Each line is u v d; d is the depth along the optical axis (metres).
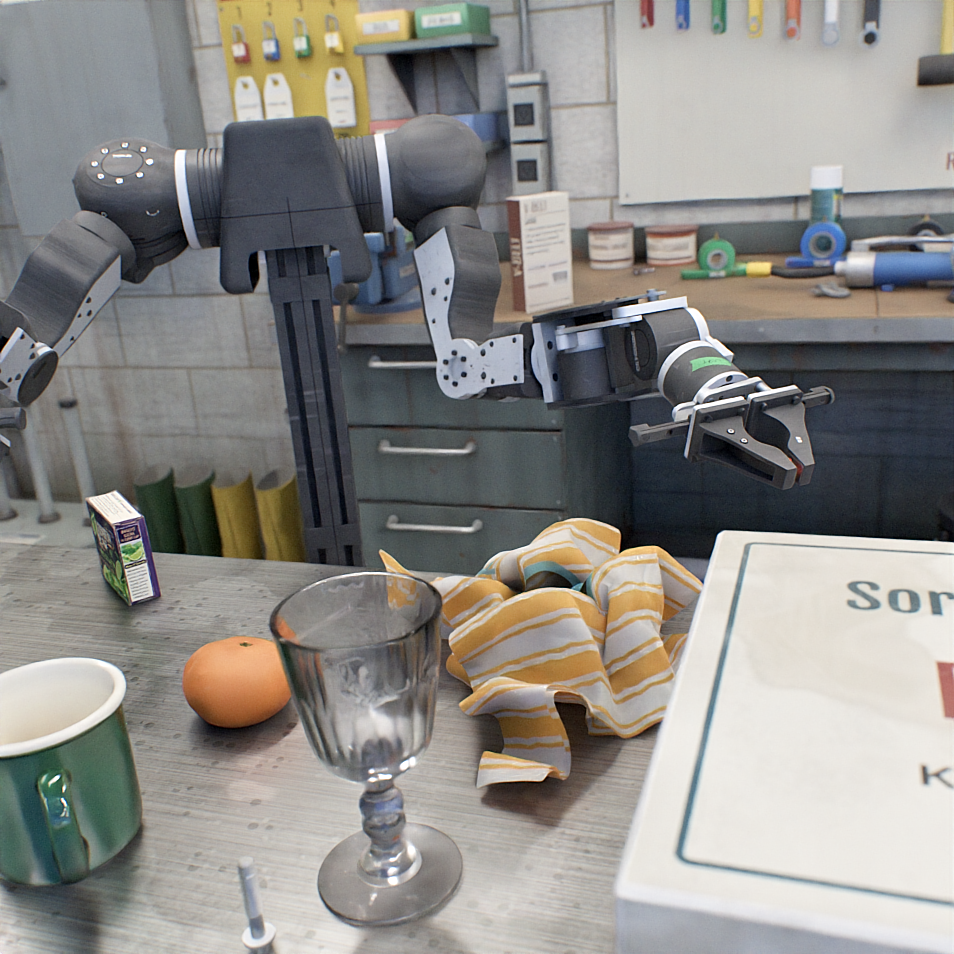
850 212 2.265
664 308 0.881
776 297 1.856
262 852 0.556
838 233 2.081
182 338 2.916
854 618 0.445
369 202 1.059
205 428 2.996
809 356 1.756
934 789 0.336
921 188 2.194
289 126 1.013
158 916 0.517
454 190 1.048
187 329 2.900
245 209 1.031
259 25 2.528
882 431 2.402
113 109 2.553
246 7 2.523
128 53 2.490
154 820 0.589
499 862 0.534
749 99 2.239
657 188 2.361
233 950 0.492
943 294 1.766
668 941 0.305
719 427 0.771
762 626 0.444
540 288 1.900
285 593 0.856
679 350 0.837
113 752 0.549
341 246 1.054
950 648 0.416
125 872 0.549
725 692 0.399
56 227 0.998
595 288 2.086
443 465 2.043
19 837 0.530
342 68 2.479
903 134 2.170
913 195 2.216
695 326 0.873
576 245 2.455
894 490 2.439
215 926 0.507
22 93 2.617
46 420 3.170
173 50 2.539
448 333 1.041
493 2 2.350
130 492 3.163
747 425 0.799
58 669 0.589
